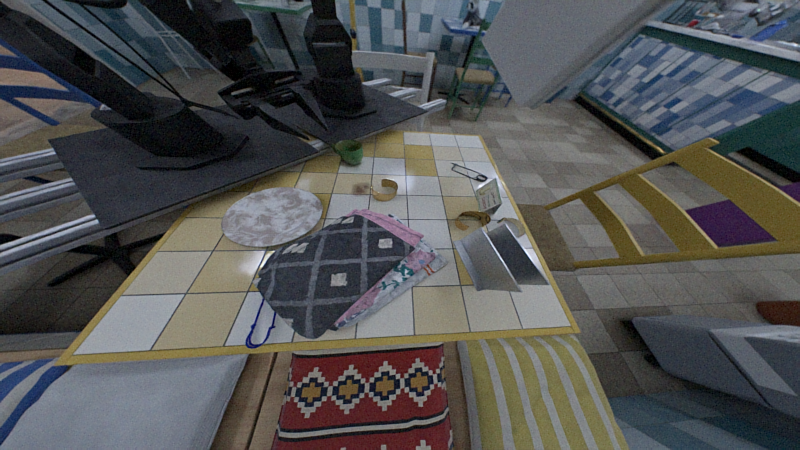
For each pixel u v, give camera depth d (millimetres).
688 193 1613
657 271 1114
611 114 2234
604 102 2305
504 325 247
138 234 965
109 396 326
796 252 298
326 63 387
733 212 1057
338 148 374
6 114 1428
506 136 1920
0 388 344
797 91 1205
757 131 1427
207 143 326
